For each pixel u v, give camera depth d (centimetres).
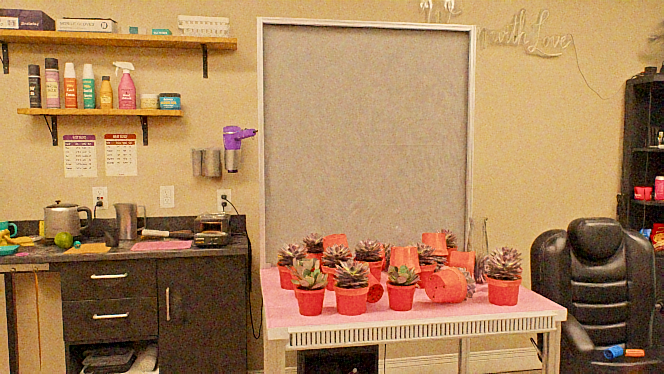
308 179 196.9
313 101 194.9
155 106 246.7
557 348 148.5
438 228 207.8
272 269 193.4
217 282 227.9
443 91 203.5
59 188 252.8
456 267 155.7
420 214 205.7
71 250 220.7
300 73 193.0
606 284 206.8
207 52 260.4
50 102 237.6
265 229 195.4
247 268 273.3
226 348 231.1
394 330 135.1
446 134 205.2
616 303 207.1
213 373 230.9
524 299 155.9
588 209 308.4
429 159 204.4
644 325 205.9
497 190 296.4
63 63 248.5
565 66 297.8
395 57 199.1
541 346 207.9
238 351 232.2
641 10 303.9
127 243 237.8
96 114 238.4
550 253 203.8
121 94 242.2
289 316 141.0
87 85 241.0
